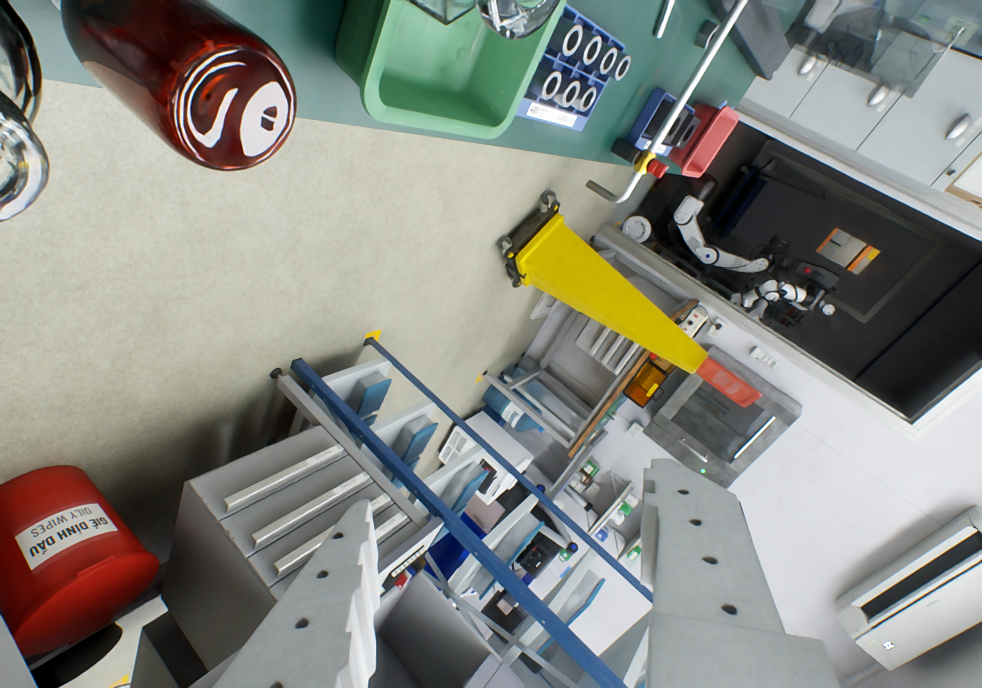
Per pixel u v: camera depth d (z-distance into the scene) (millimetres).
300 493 1425
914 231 5468
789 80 2187
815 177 5845
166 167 1064
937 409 2645
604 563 3977
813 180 5861
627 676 1376
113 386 1306
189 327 1371
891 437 2780
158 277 1209
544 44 372
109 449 1428
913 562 2697
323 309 1759
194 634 1515
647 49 608
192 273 1273
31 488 1249
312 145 1303
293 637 70
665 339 2239
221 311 1421
